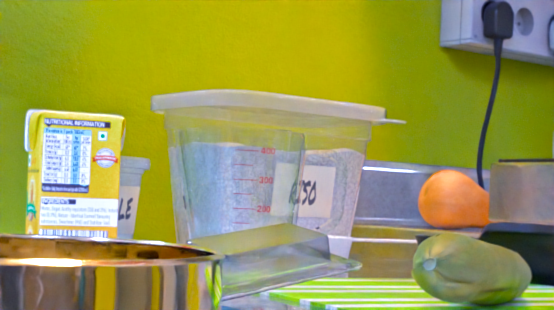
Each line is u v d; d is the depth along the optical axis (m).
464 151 1.344
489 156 1.373
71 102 1.014
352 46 1.228
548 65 1.437
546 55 1.355
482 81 1.363
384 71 1.259
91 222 0.618
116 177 0.624
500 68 1.276
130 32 1.051
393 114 1.269
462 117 1.341
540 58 1.375
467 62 1.345
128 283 0.286
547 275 0.718
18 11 0.980
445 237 0.473
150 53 1.065
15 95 0.979
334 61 1.212
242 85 1.134
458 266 0.462
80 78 1.019
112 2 1.039
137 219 1.060
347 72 1.224
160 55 1.072
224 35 1.119
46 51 0.997
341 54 1.218
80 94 1.019
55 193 0.610
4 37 0.972
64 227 0.612
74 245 0.408
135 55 1.055
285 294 0.559
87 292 0.279
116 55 1.042
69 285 0.277
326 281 0.666
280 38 1.164
